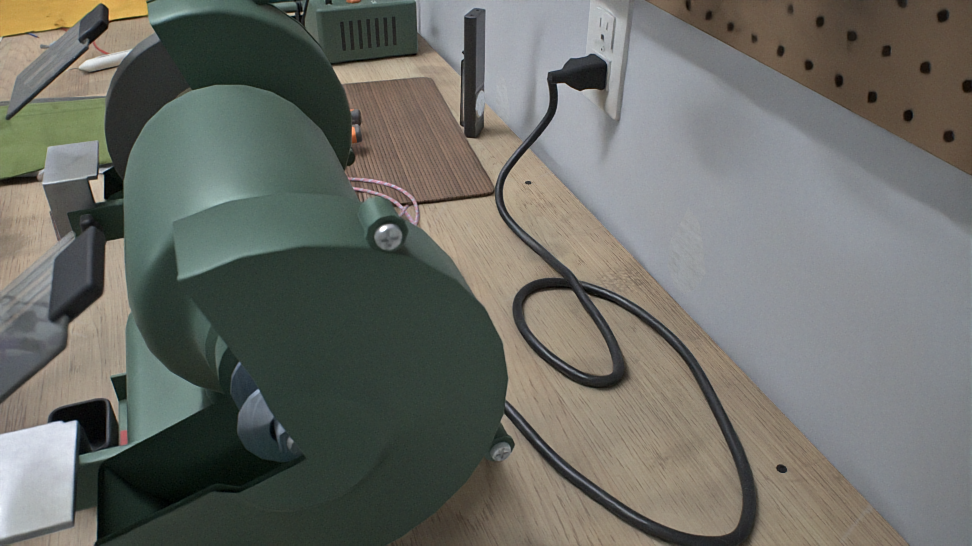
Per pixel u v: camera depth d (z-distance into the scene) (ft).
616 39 2.294
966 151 1.238
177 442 1.158
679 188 2.166
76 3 4.276
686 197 2.142
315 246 0.901
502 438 1.207
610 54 2.343
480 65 2.878
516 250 2.362
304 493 1.058
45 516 0.974
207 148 1.296
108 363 1.924
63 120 2.929
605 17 2.315
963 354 1.412
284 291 0.914
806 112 1.659
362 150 2.862
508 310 2.120
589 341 2.019
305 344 0.960
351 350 0.991
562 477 1.654
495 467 1.673
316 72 1.772
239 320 0.912
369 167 2.755
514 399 1.842
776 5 1.566
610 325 2.074
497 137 3.002
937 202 1.401
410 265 0.962
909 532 1.617
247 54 1.697
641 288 2.212
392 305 0.981
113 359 1.936
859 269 1.605
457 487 1.226
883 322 1.573
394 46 3.646
